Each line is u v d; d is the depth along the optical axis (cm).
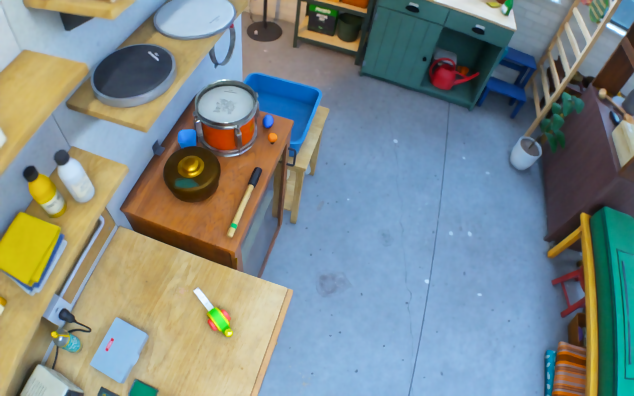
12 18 59.3
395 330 202.3
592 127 217.6
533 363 195.5
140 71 88.1
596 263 184.7
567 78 244.5
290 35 341.7
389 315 206.9
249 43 328.9
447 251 233.5
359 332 199.9
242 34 335.8
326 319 202.3
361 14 286.5
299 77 309.0
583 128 228.9
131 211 124.6
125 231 126.5
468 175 270.6
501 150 289.6
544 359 197.1
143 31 102.0
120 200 124.6
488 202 258.8
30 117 55.3
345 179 256.2
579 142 230.7
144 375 101.1
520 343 202.4
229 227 125.8
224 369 105.7
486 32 249.2
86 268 109.9
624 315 153.6
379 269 222.3
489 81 302.1
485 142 292.2
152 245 125.0
